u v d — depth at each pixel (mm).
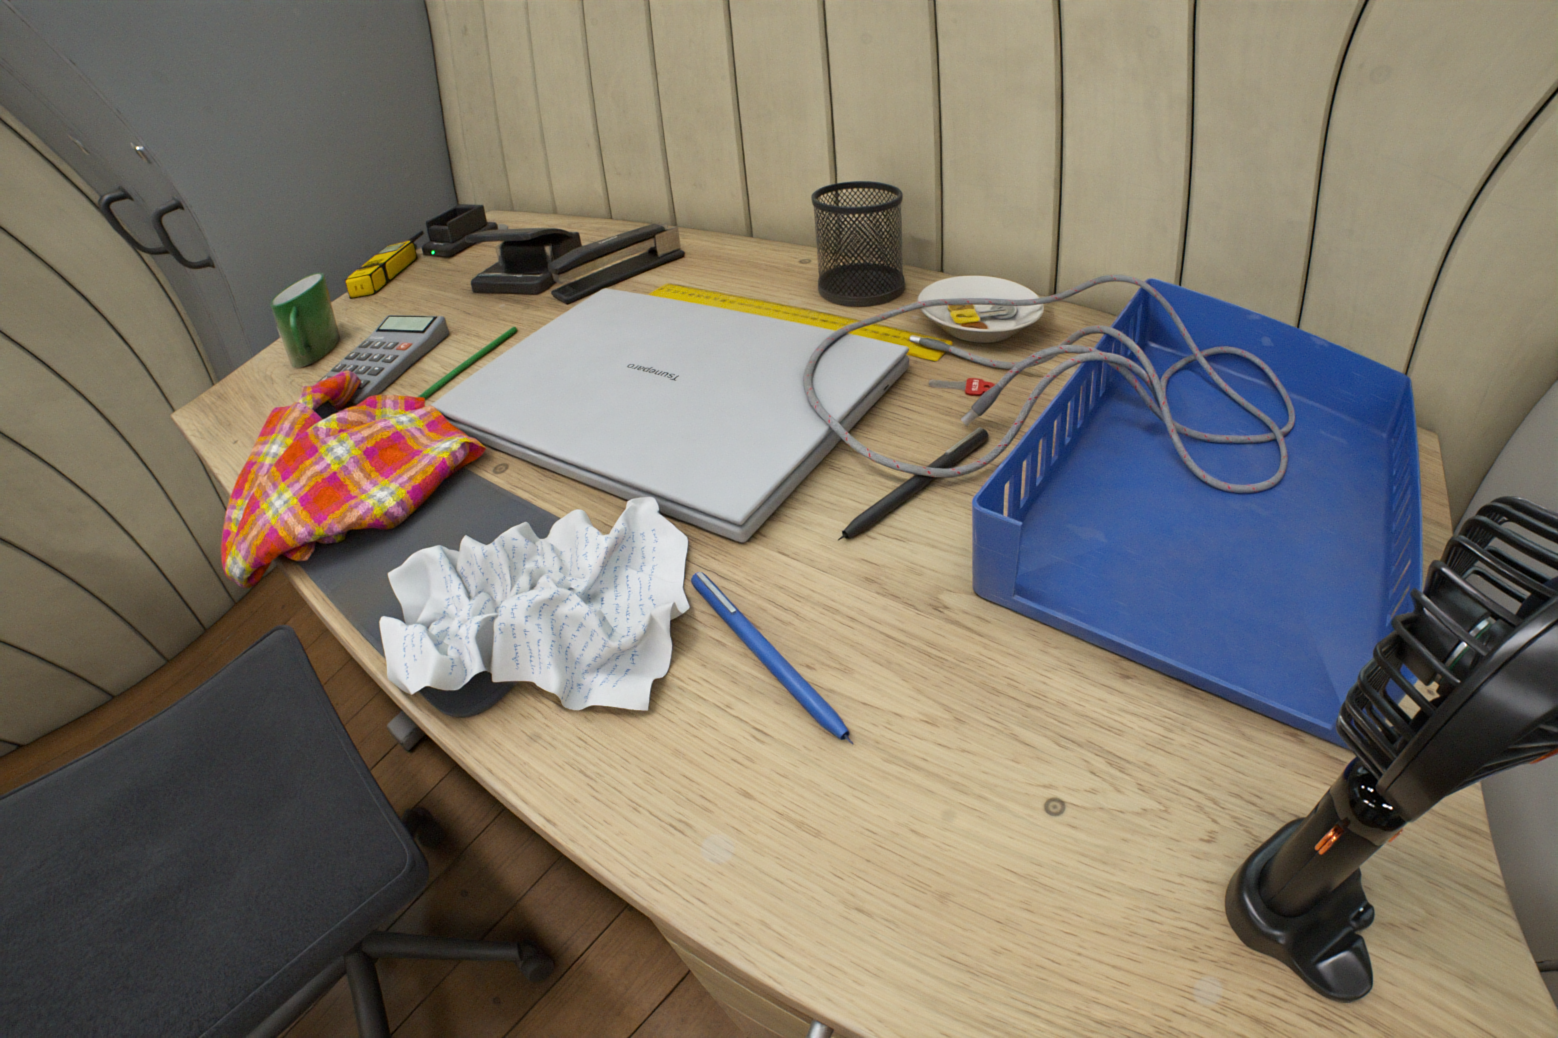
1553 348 443
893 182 738
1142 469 503
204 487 1355
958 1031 252
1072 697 376
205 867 557
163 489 1274
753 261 816
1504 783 360
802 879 314
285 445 519
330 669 1349
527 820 349
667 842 330
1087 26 525
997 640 409
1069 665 392
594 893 1012
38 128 948
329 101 859
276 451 515
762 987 287
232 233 814
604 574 456
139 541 1245
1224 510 466
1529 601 161
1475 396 489
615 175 939
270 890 535
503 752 369
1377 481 476
